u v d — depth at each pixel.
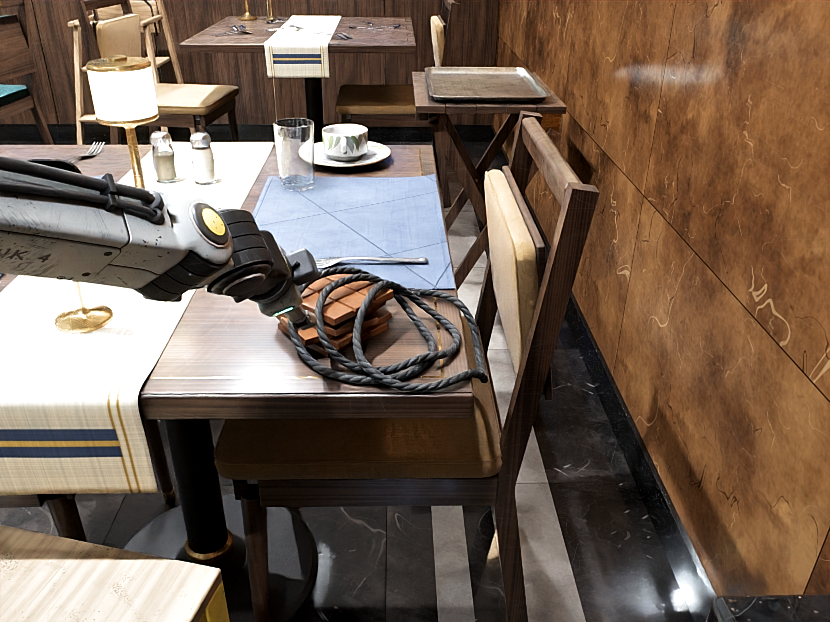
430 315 0.833
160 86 3.331
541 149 1.043
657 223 1.581
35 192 0.336
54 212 0.344
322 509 1.606
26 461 0.728
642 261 1.678
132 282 0.409
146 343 0.783
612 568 1.466
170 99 3.092
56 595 0.700
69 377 0.720
